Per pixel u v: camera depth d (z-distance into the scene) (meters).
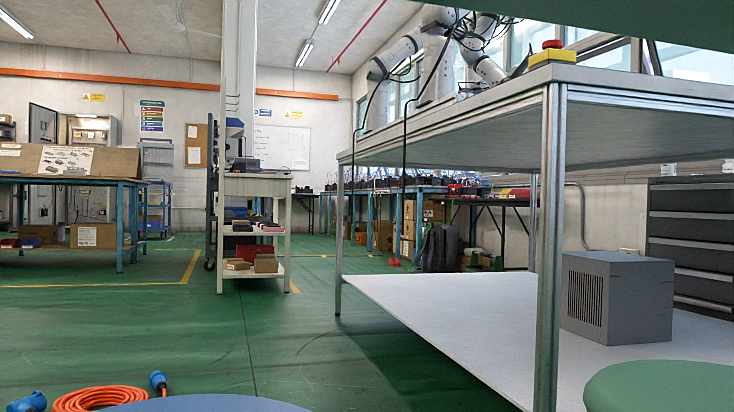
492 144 1.815
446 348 1.381
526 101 0.951
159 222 7.014
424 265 4.440
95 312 2.603
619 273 1.431
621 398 0.495
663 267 1.476
